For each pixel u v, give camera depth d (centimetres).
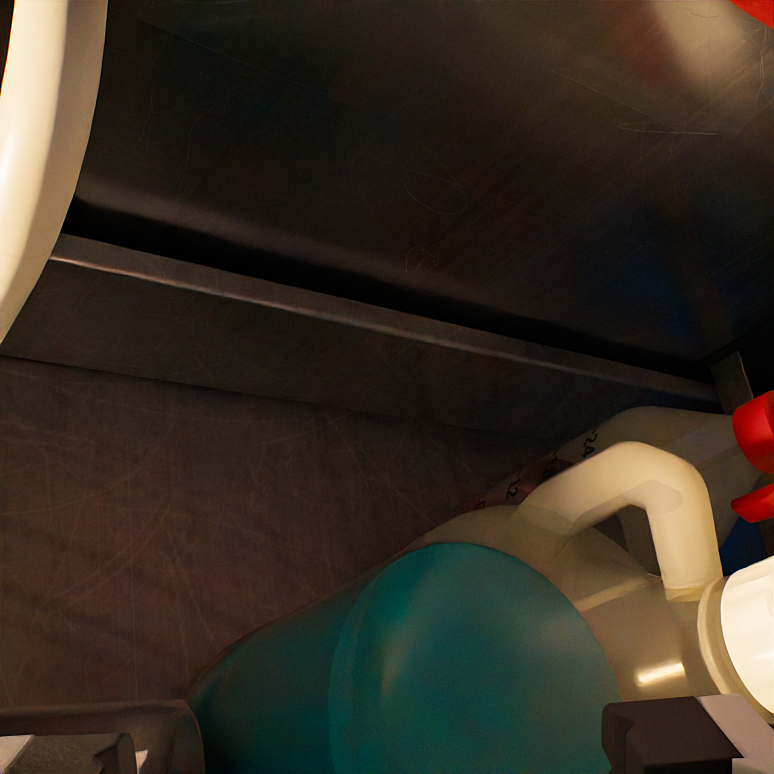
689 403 66.3
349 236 46.4
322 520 54.0
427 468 60.4
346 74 36.8
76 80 13.6
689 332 61.9
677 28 37.3
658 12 36.4
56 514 45.0
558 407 63.3
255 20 33.7
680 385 65.1
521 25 35.9
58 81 13.5
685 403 66.2
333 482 55.6
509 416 63.3
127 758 10.0
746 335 63.8
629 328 60.0
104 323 45.4
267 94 37.1
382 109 38.8
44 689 41.5
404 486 58.7
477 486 62.4
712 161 45.5
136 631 45.0
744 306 59.8
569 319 57.6
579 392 61.6
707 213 49.5
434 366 55.0
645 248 51.7
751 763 8.7
